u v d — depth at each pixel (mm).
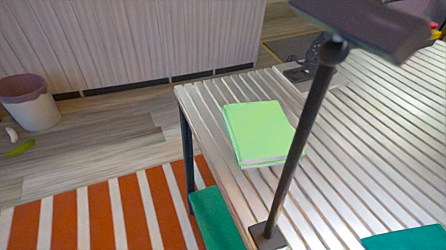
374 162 738
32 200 1596
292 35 3240
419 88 985
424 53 1156
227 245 1200
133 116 2122
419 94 960
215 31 2273
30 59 1937
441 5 2664
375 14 227
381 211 637
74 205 1567
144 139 1951
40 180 1688
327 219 614
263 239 561
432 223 626
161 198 1609
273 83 991
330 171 709
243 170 713
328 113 877
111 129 2011
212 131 798
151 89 2386
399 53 216
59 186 1660
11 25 1787
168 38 2162
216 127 811
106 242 1428
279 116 802
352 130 824
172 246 1417
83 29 1918
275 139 733
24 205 1567
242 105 834
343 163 732
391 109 906
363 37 228
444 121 865
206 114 853
